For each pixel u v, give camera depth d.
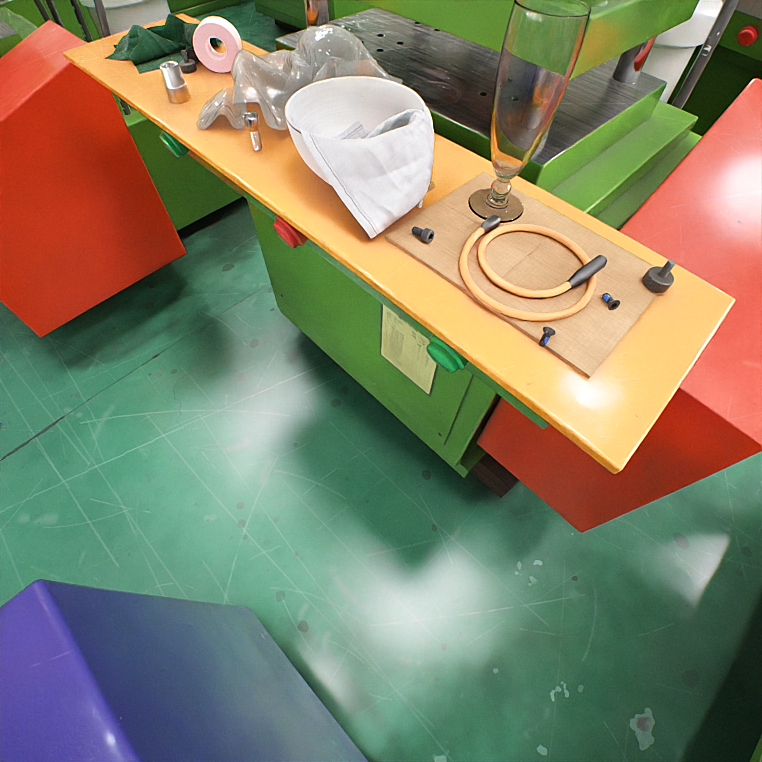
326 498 1.174
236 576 1.063
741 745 0.872
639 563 1.089
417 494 1.184
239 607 0.869
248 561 1.083
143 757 0.285
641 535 1.128
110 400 1.326
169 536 1.111
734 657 0.968
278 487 1.189
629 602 1.039
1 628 0.316
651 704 0.921
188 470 1.210
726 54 1.133
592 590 1.055
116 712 0.298
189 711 0.389
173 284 1.597
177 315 1.515
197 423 1.289
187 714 0.382
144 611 0.469
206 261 1.664
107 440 1.254
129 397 1.333
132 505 1.152
